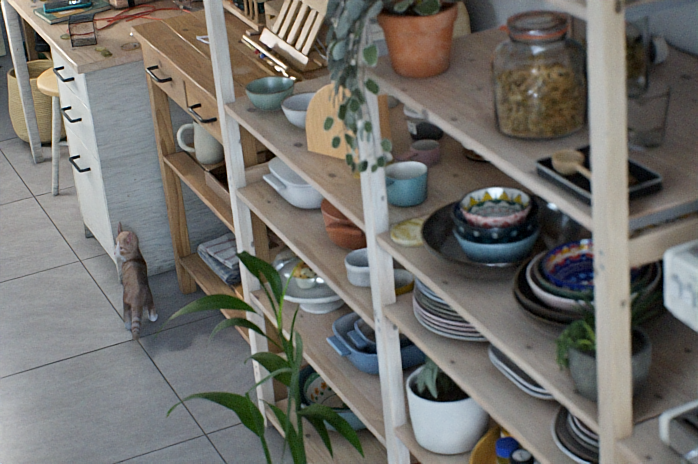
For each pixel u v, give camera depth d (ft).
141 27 15.179
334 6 9.544
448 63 9.586
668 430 7.793
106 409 14.469
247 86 12.455
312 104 11.446
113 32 16.373
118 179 16.208
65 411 14.502
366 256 11.445
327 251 11.813
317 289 12.800
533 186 8.109
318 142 11.561
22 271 17.135
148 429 14.105
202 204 16.708
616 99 7.242
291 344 11.307
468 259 9.821
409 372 11.997
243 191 12.911
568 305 8.712
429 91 9.329
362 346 12.062
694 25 9.435
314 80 12.939
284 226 12.260
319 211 12.443
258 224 13.557
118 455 13.778
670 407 8.226
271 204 12.640
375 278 10.526
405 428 10.943
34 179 19.343
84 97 15.918
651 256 7.720
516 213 9.421
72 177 19.292
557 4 7.408
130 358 15.255
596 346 8.131
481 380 9.619
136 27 15.193
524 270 9.201
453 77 9.496
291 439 10.598
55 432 14.200
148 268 16.718
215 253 15.689
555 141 8.514
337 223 11.694
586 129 8.620
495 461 10.440
